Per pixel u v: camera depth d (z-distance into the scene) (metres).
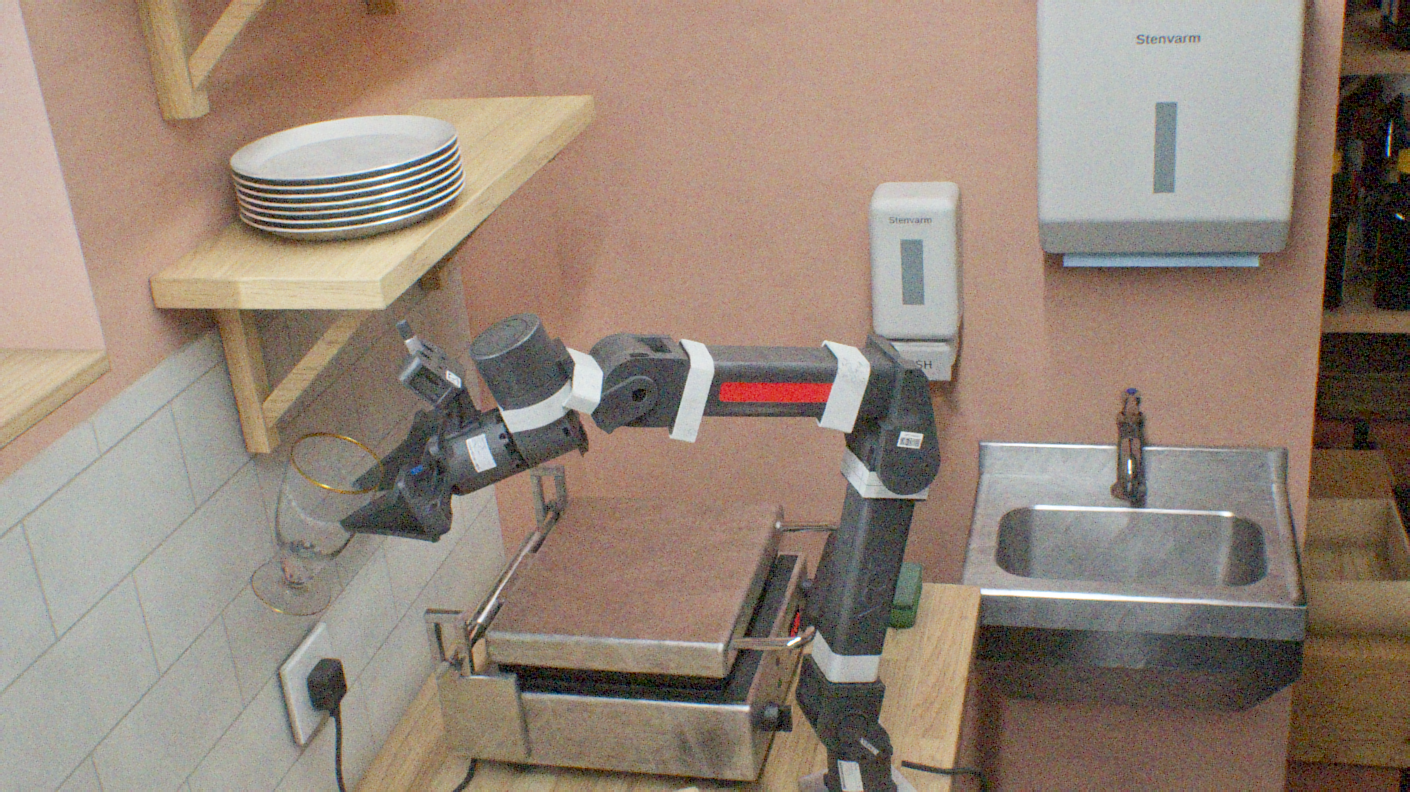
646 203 2.174
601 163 2.165
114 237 1.247
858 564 1.428
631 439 2.333
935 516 2.275
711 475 2.329
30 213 1.203
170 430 1.310
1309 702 2.735
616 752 1.590
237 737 1.420
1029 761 2.413
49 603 1.164
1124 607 1.905
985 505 2.134
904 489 1.393
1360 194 2.619
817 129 2.078
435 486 1.291
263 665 1.461
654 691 1.563
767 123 2.090
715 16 2.046
